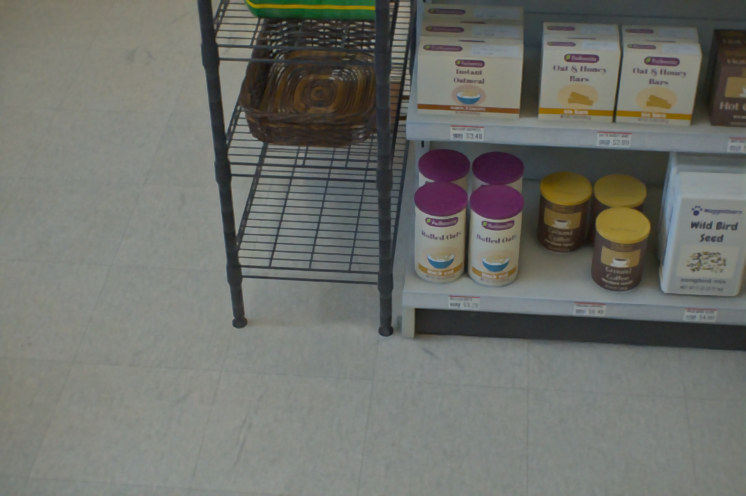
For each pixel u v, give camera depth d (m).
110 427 2.423
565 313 2.491
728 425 2.402
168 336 2.617
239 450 2.373
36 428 2.423
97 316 2.667
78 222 2.917
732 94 2.286
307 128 2.378
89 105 3.300
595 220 2.551
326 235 2.866
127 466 2.346
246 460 2.354
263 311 2.672
